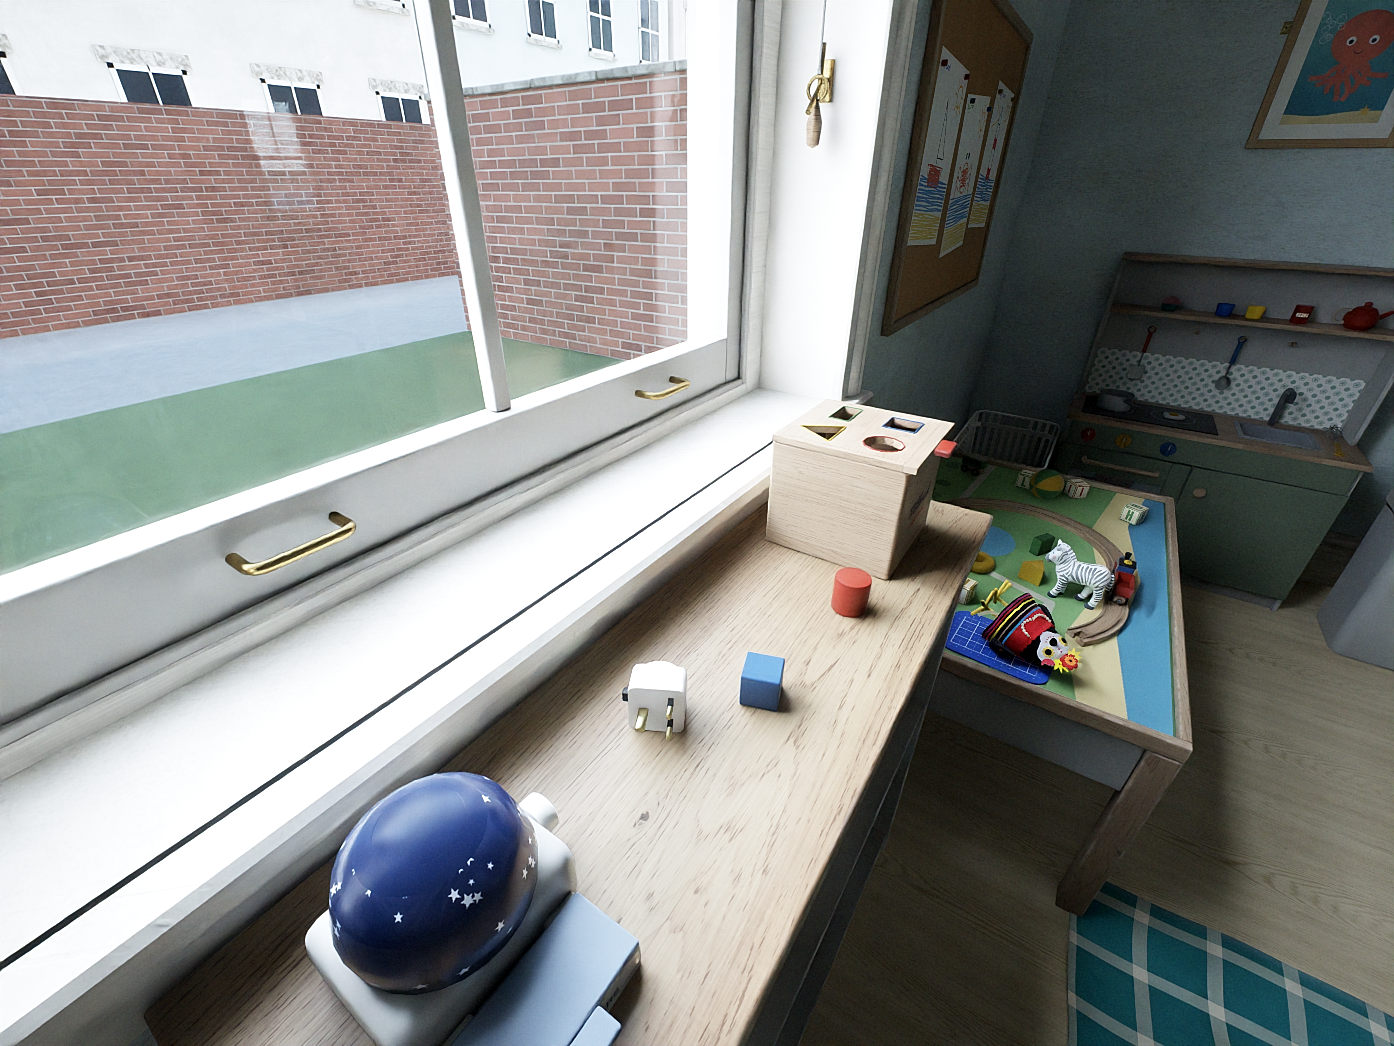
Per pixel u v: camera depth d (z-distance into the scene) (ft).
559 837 1.339
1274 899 3.618
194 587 1.421
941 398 6.009
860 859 3.665
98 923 0.962
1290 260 5.654
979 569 4.043
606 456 2.534
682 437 2.839
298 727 1.321
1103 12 5.662
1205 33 5.348
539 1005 0.989
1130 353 6.604
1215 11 5.257
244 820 1.125
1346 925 3.480
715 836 1.342
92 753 1.255
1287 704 5.001
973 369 7.182
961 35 3.293
